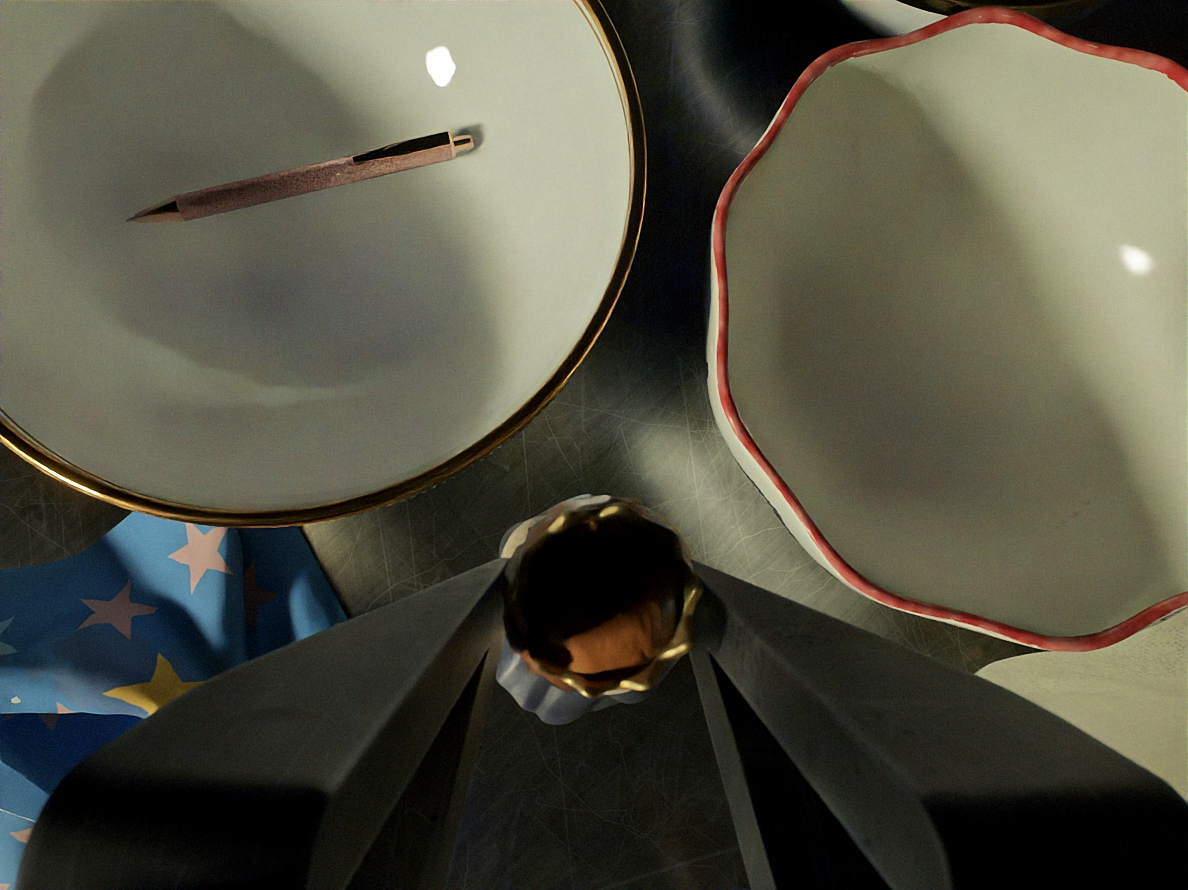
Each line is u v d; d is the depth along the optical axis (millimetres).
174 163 327
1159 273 330
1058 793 57
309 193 345
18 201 287
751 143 377
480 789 320
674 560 104
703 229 368
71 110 300
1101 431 338
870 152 339
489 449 240
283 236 341
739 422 257
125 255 315
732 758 103
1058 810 56
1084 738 65
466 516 340
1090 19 397
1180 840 55
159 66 315
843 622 96
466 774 104
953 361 348
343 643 85
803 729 78
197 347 319
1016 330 352
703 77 382
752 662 94
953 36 297
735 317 326
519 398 274
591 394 352
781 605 103
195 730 63
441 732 102
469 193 341
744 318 333
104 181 311
